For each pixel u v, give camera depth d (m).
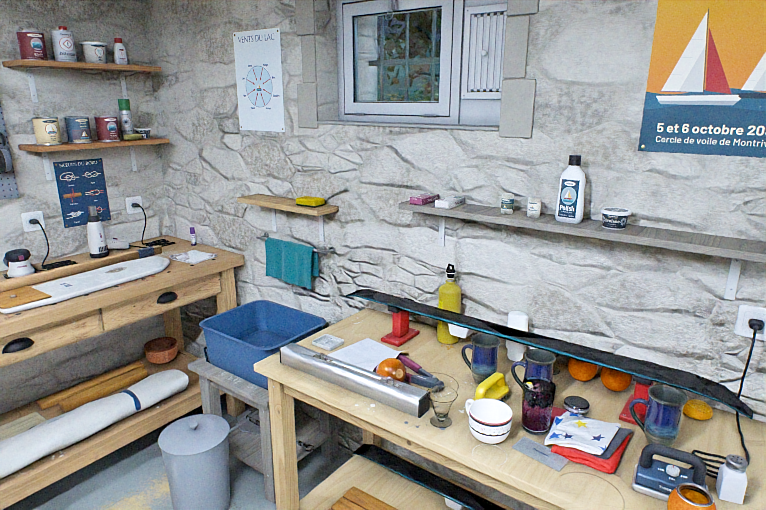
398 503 2.016
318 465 2.463
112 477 2.382
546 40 1.556
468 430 1.404
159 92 2.770
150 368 2.845
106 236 2.737
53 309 1.944
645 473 1.178
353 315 2.147
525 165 1.682
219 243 2.762
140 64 2.726
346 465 2.225
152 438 2.656
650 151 1.457
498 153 1.727
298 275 2.341
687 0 1.329
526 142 1.663
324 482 2.126
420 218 1.969
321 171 2.213
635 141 1.477
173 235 3.008
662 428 1.293
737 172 1.352
